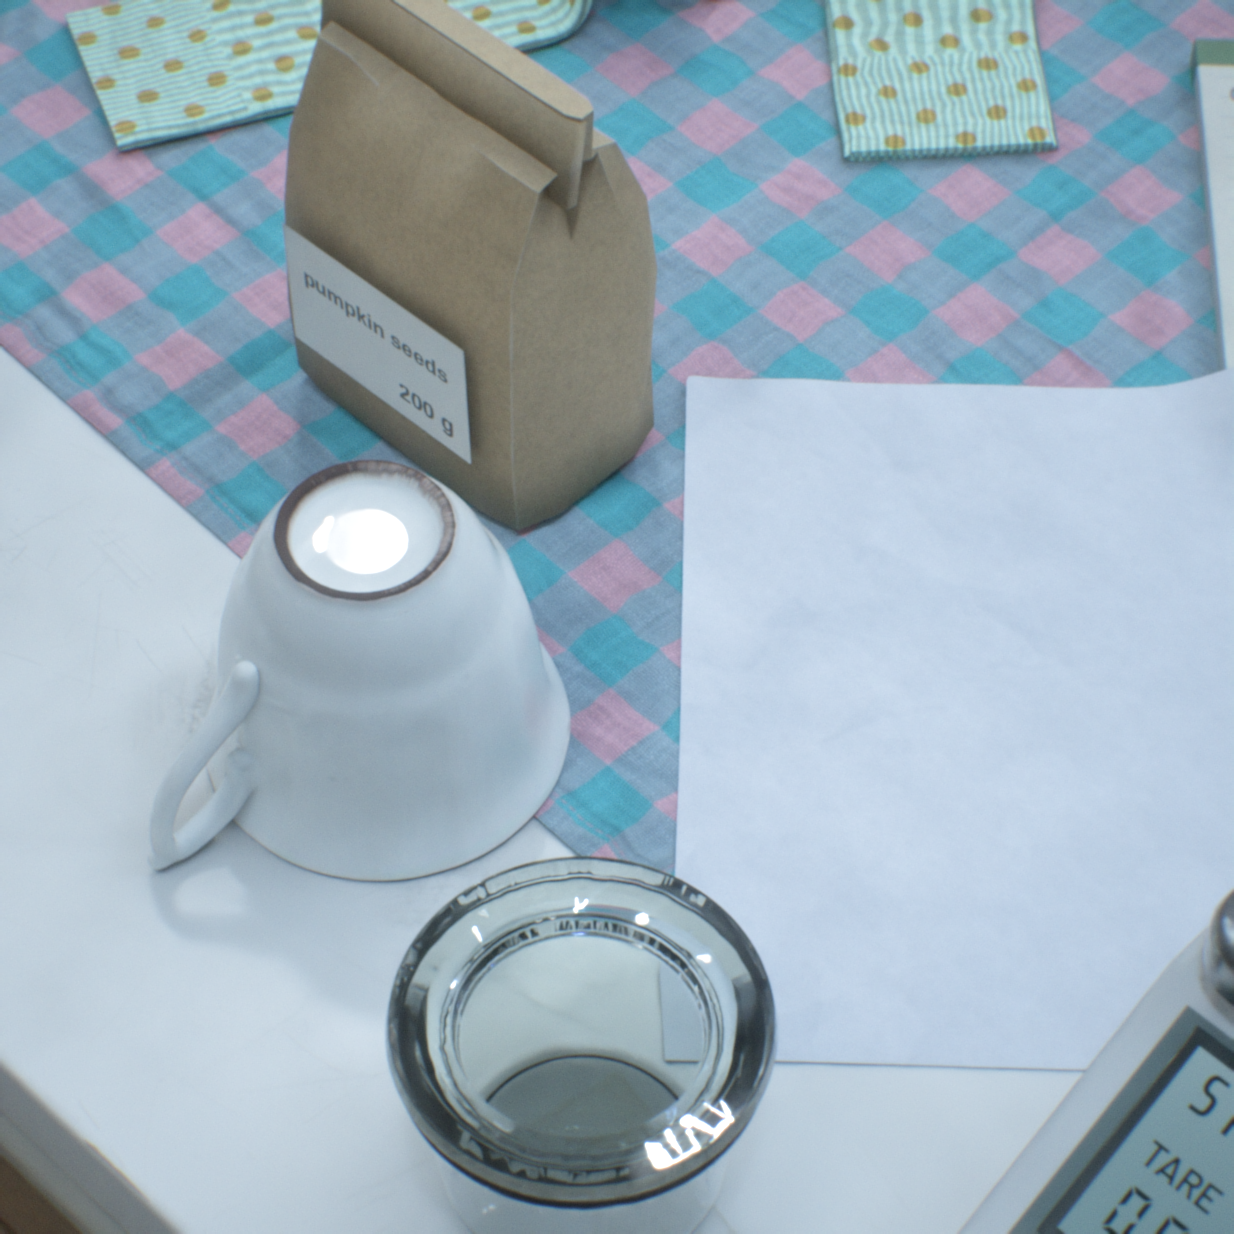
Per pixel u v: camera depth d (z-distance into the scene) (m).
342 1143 0.769
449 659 0.780
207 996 0.793
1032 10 1.002
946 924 0.805
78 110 0.980
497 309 0.818
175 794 0.795
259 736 0.798
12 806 0.827
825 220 0.952
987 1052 0.783
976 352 0.921
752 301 0.933
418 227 0.824
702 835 0.820
